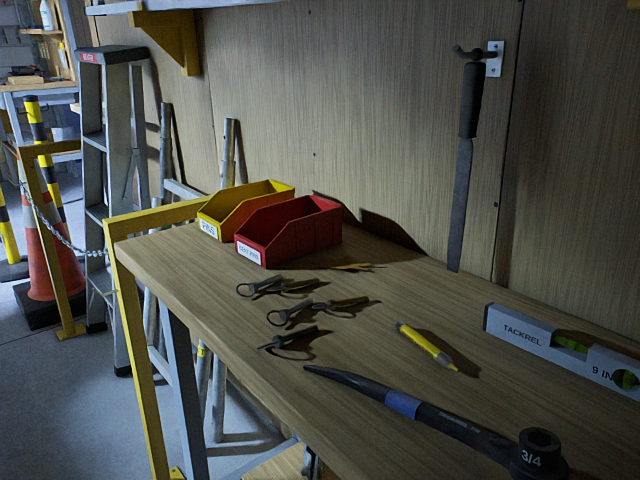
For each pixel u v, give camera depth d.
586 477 0.490
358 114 1.010
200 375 1.559
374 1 0.905
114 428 1.768
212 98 1.483
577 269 0.732
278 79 1.197
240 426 1.755
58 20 3.719
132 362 1.354
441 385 0.614
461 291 0.824
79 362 2.123
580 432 0.542
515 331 0.678
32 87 3.659
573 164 0.699
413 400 0.551
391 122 0.945
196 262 0.955
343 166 1.088
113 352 2.180
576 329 0.717
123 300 1.269
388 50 0.907
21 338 2.303
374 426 0.555
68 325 2.294
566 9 0.657
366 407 0.583
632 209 0.655
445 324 0.737
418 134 0.901
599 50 0.639
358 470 0.504
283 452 1.380
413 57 0.867
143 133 1.839
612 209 0.674
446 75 0.824
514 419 0.560
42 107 4.745
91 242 2.193
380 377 0.631
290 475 1.310
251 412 1.816
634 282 0.676
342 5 0.969
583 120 0.674
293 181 1.257
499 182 0.796
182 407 1.145
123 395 1.923
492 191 0.810
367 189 1.046
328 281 0.869
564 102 0.687
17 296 2.479
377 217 1.043
